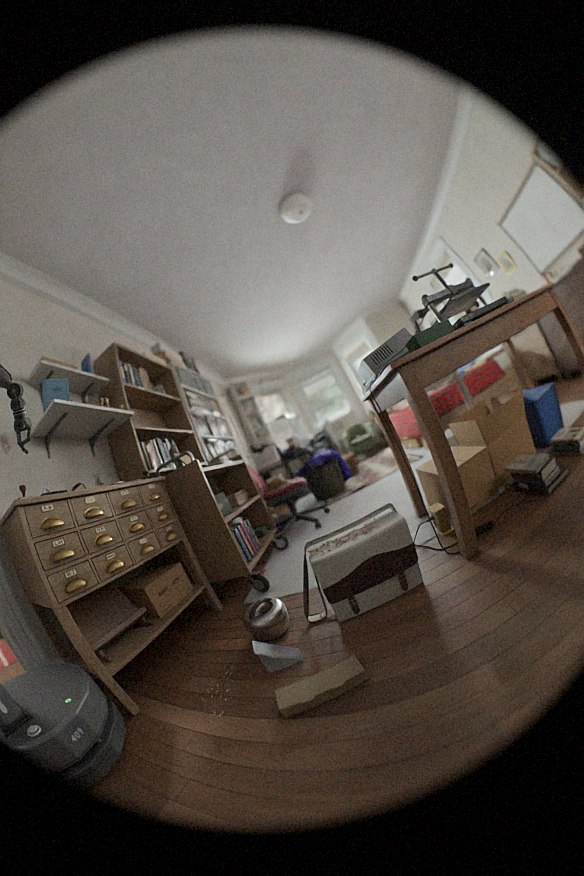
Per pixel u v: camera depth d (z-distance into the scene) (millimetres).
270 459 2794
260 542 1545
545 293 431
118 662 455
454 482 601
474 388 1760
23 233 666
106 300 1714
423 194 1410
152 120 452
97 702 243
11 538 499
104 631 570
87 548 631
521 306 502
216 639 787
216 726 293
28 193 450
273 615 705
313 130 754
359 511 1746
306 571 778
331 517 1962
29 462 834
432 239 2128
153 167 797
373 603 634
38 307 1107
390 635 463
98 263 1316
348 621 629
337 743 173
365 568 654
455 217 1462
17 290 908
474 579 447
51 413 850
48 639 463
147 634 652
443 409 1868
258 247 1930
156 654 719
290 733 239
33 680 216
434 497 1013
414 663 313
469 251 1651
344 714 254
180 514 1254
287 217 1567
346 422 5050
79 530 638
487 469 769
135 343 2319
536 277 921
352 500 2144
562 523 288
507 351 946
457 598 431
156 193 1007
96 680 483
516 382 1575
